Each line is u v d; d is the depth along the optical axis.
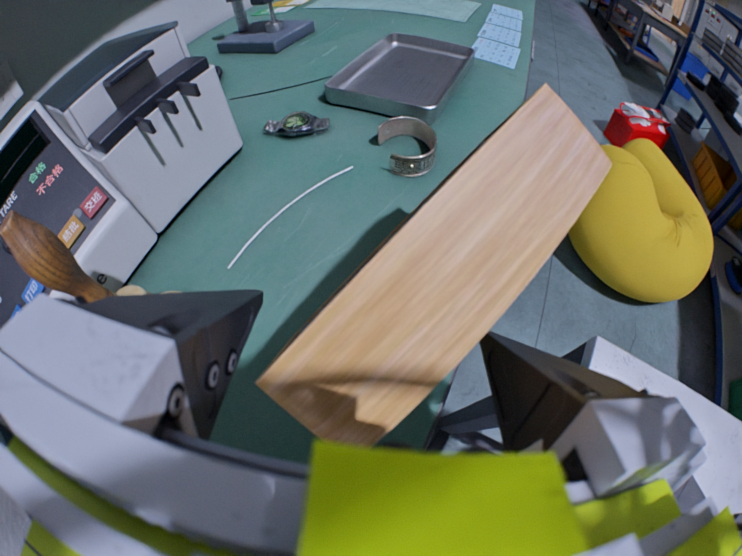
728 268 0.960
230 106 0.355
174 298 0.079
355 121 0.320
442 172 0.280
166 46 0.187
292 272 0.238
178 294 0.084
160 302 0.073
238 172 0.292
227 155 0.285
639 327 1.047
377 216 0.259
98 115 0.167
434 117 0.303
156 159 0.213
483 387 0.998
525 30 0.488
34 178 0.157
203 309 0.077
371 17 0.497
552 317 1.095
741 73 0.715
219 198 0.278
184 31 0.512
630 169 0.877
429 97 0.334
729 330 0.845
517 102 0.340
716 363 0.913
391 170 0.279
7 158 0.136
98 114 0.166
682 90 2.164
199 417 0.065
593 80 2.013
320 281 0.234
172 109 0.182
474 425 0.534
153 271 0.244
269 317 0.222
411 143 0.300
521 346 0.106
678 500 0.127
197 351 0.063
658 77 2.385
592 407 0.056
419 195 0.268
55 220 0.169
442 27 0.465
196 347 0.063
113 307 0.059
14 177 0.143
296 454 0.180
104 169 0.178
